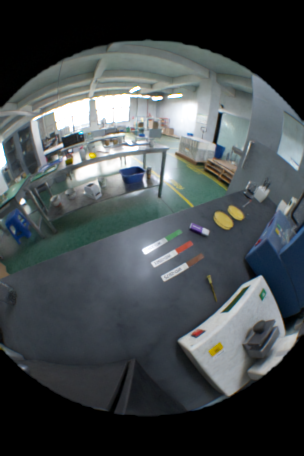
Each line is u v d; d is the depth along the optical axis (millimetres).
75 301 208
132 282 252
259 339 55
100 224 1469
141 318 200
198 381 71
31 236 1281
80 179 2285
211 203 442
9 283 175
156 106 6882
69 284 232
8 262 916
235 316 122
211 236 337
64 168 868
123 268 272
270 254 181
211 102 2173
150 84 3718
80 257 282
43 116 3269
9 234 1250
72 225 1446
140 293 236
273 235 193
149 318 201
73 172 2596
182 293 236
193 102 4098
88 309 202
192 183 2212
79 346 136
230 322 117
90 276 253
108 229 1423
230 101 2237
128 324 190
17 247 1119
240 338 90
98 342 154
